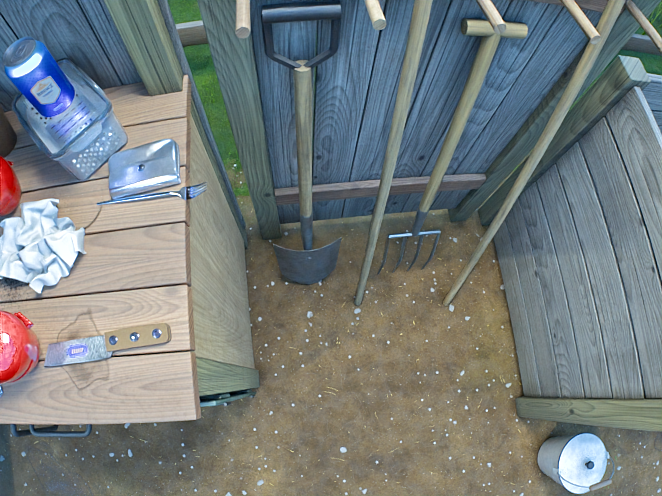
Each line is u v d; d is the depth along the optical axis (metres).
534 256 1.281
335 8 0.566
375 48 0.692
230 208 1.166
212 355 0.724
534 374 1.316
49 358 0.525
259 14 0.585
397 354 1.450
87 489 1.254
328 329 1.464
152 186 0.596
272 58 0.645
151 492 1.272
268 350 1.434
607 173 0.880
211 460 1.318
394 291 1.512
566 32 0.656
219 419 1.359
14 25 0.471
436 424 1.387
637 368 0.823
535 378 1.310
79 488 1.252
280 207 1.331
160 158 0.601
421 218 1.198
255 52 0.666
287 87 0.772
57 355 0.527
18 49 0.426
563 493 1.324
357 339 1.459
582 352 1.045
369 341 1.459
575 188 1.017
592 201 0.953
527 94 0.855
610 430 1.394
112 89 0.660
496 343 1.476
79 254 0.576
